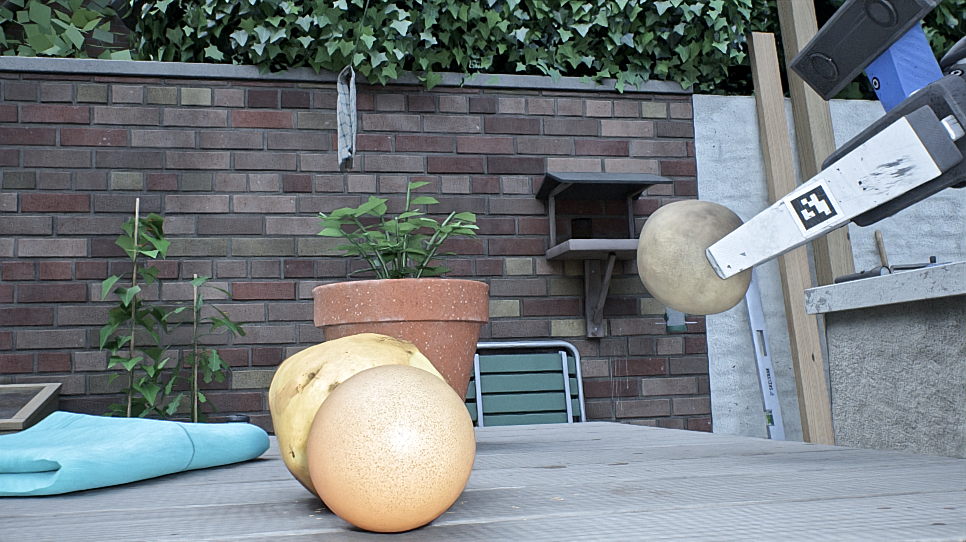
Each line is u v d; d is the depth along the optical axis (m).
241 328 3.106
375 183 3.411
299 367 0.322
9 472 0.388
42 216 3.160
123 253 3.200
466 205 3.470
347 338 0.330
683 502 0.302
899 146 0.400
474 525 0.268
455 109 3.505
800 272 3.565
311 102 3.400
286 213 3.334
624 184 3.498
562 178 3.231
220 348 3.233
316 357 0.322
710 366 3.599
